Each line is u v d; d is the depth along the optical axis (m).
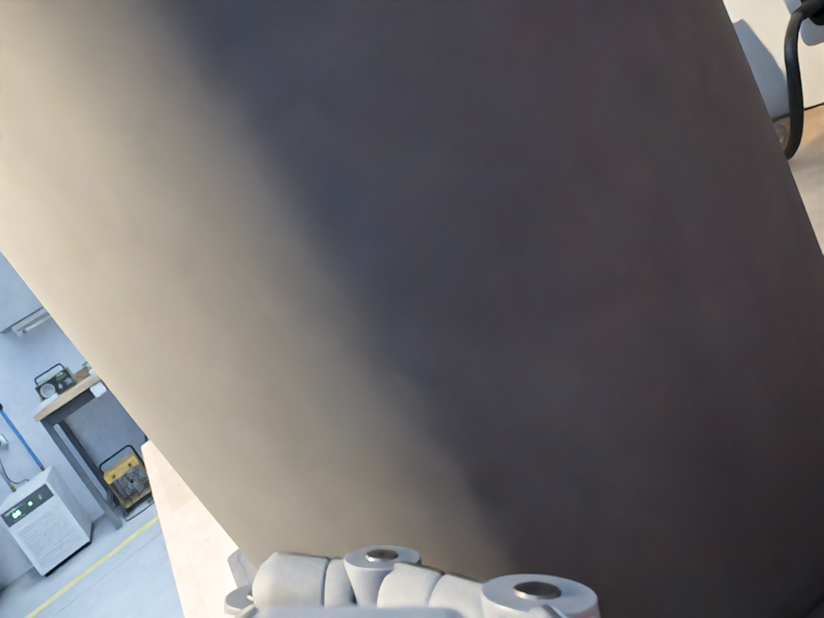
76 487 3.976
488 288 0.121
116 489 3.772
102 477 3.975
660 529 0.133
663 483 0.131
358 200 0.118
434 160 0.115
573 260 0.121
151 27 0.114
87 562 3.303
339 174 0.117
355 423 0.134
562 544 0.135
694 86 0.129
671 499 0.132
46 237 0.151
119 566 2.964
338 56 0.111
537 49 0.115
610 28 0.120
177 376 0.151
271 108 0.115
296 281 0.125
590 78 0.118
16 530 3.434
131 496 3.833
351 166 0.116
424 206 0.117
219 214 0.124
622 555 0.134
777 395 0.136
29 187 0.144
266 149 0.117
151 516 3.379
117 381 0.177
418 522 0.140
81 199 0.136
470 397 0.127
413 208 0.117
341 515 0.148
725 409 0.131
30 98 0.129
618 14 0.120
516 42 0.114
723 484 0.133
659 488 0.131
